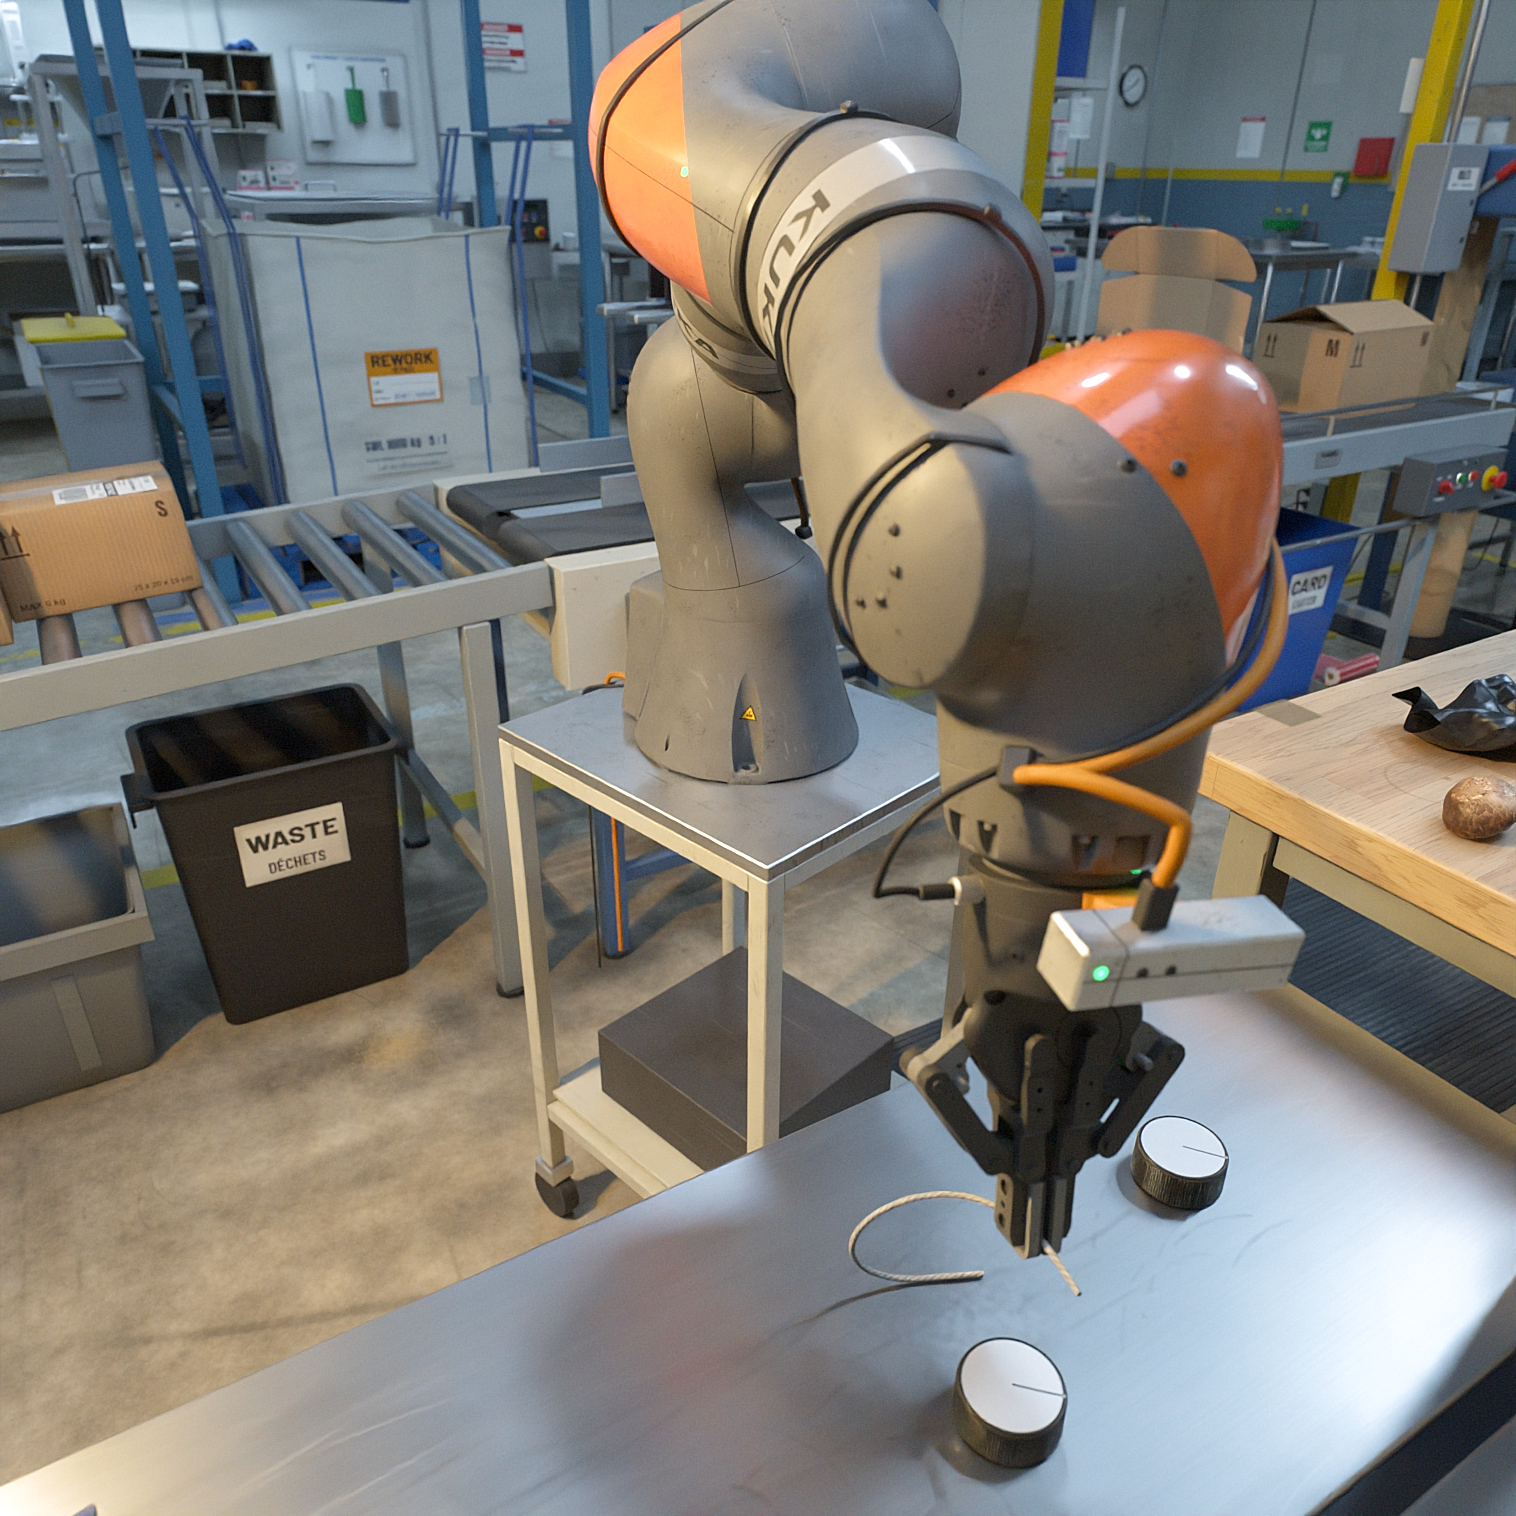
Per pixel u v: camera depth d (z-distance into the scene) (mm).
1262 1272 610
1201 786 895
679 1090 1376
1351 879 845
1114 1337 575
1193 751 438
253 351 3718
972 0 4639
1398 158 8269
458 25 6736
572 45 3664
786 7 633
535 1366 558
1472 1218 642
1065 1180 503
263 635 1581
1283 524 3227
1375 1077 741
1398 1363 564
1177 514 395
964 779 454
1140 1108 507
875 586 422
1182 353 415
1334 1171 671
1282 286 9255
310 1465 515
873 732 1282
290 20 6317
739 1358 563
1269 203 9191
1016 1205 502
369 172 6795
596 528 1934
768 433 1051
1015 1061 483
